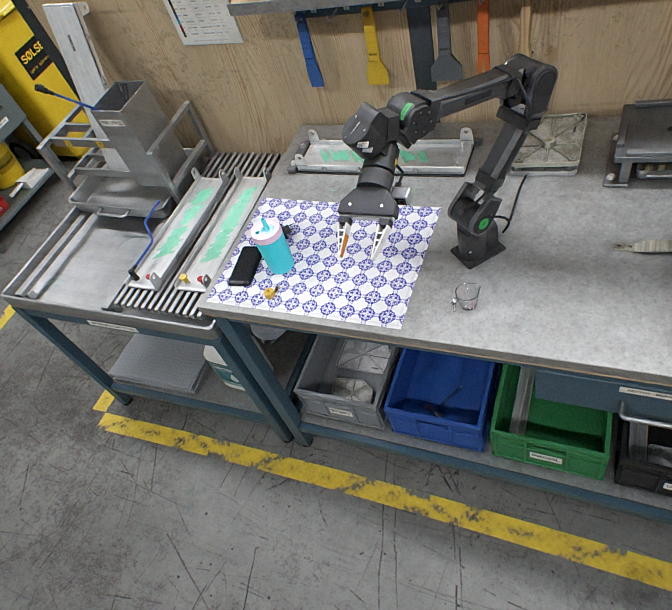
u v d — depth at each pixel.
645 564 1.701
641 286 1.205
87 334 2.867
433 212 1.489
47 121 3.637
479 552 1.816
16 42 3.363
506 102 1.174
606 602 1.669
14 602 2.116
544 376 1.252
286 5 1.377
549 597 1.706
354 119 0.977
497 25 1.459
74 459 2.424
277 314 1.412
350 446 2.136
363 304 1.360
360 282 1.405
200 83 1.924
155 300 1.704
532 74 1.081
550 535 1.798
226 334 1.617
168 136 1.885
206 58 1.836
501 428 1.845
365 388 2.041
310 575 1.900
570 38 1.431
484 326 1.239
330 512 2.006
